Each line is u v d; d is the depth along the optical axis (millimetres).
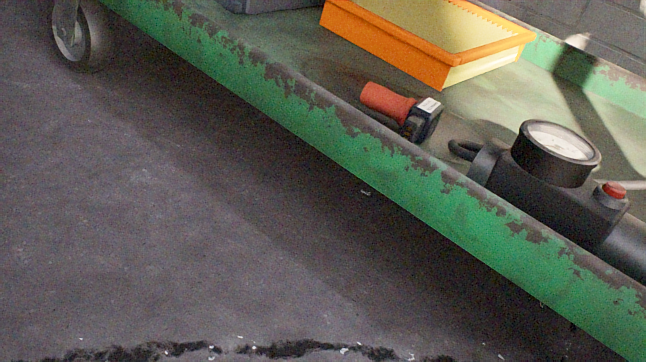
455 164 493
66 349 408
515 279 385
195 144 656
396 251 594
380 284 547
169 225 537
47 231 492
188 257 511
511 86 686
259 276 514
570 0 1229
